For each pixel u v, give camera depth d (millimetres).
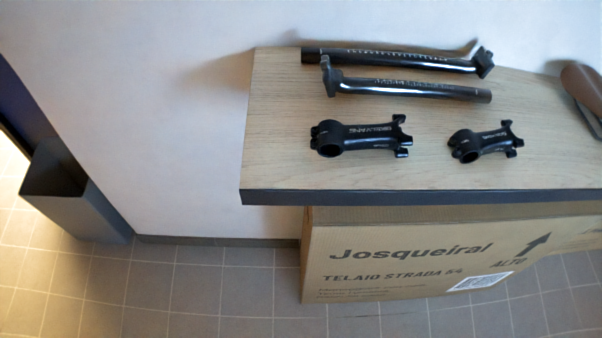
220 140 847
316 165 471
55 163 1251
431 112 533
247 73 668
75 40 559
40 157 1146
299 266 1392
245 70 661
